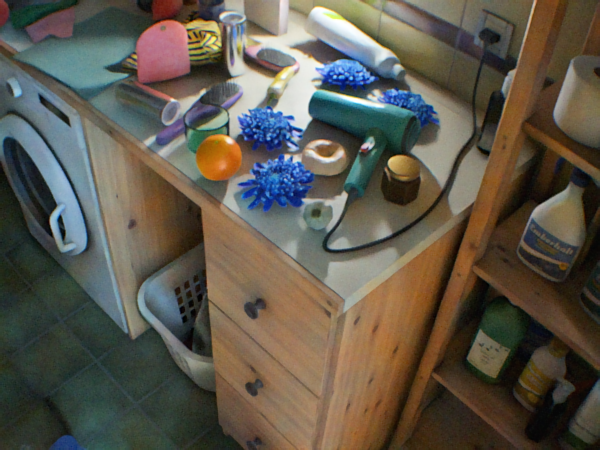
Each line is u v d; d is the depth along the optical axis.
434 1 1.213
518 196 1.315
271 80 1.327
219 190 1.135
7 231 2.308
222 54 1.291
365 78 1.295
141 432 1.887
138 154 1.215
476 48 1.214
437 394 1.962
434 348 1.408
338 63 1.303
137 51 1.248
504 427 1.396
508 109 0.912
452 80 1.312
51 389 1.955
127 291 1.882
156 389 1.967
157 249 1.858
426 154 1.208
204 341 1.940
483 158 1.211
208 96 1.255
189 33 1.318
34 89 1.454
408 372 1.550
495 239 1.216
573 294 1.149
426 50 1.312
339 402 1.313
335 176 1.162
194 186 1.139
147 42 1.224
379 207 1.122
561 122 0.896
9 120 1.641
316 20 1.350
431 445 1.761
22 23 1.463
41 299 2.140
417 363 1.558
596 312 1.100
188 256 1.903
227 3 1.524
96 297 2.073
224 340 1.432
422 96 1.315
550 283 1.160
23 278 2.188
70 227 1.710
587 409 1.240
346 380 1.257
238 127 1.234
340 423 1.413
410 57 1.357
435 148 1.219
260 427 1.576
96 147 1.450
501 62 1.191
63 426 1.890
